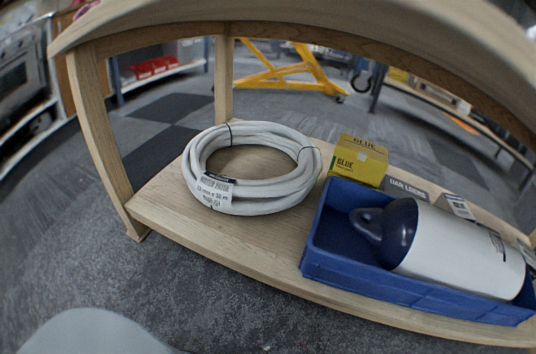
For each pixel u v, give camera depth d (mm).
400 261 314
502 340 282
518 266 263
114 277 443
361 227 352
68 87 692
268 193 416
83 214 551
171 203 458
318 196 531
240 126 620
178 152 837
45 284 352
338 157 453
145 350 135
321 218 477
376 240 341
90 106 258
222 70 620
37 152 677
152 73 1373
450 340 422
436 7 53
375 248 360
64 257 431
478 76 168
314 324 452
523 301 304
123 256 489
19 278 312
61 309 331
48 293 340
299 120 1174
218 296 470
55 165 710
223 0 129
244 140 628
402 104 2028
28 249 392
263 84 1451
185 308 435
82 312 137
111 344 128
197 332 404
